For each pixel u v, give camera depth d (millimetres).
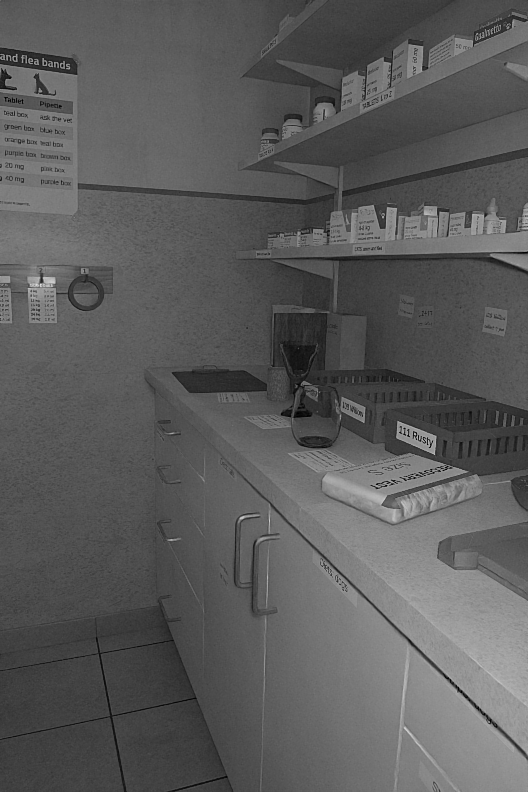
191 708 1695
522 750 475
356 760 742
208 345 1955
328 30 1408
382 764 683
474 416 1134
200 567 1446
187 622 1611
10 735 1568
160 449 1853
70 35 1641
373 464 870
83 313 1799
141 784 1432
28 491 1845
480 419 1142
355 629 730
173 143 1794
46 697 1717
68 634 1971
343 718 771
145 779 1447
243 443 1086
